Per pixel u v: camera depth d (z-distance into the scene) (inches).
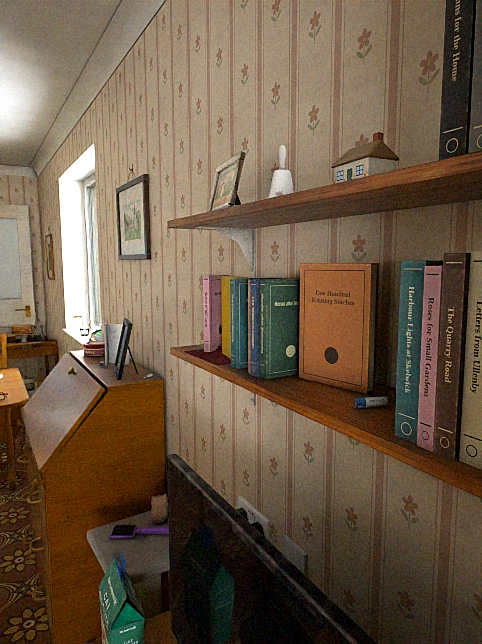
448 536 27.11
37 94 99.40
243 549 29.00
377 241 30.43
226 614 31.80
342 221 33.18
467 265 17.84
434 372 19.34
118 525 55.38
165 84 60.44
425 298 19.49
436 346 19.17
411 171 18.91
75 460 60.45
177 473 38.41
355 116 31.42
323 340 30.51
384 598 31.95
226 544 31.09
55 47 77.80
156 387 65.21
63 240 139.28
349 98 31.80
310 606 23.16
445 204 25.89
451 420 18.77
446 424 18.98
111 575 41.68
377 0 29.15
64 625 61.97
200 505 34.56
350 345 28.93
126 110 75.67
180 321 61.17
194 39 52.15
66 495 60.32
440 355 19.02
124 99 76.23
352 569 34.64
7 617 73.29
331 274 29.57
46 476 58.78
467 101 17.38
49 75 89.38
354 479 33.82
